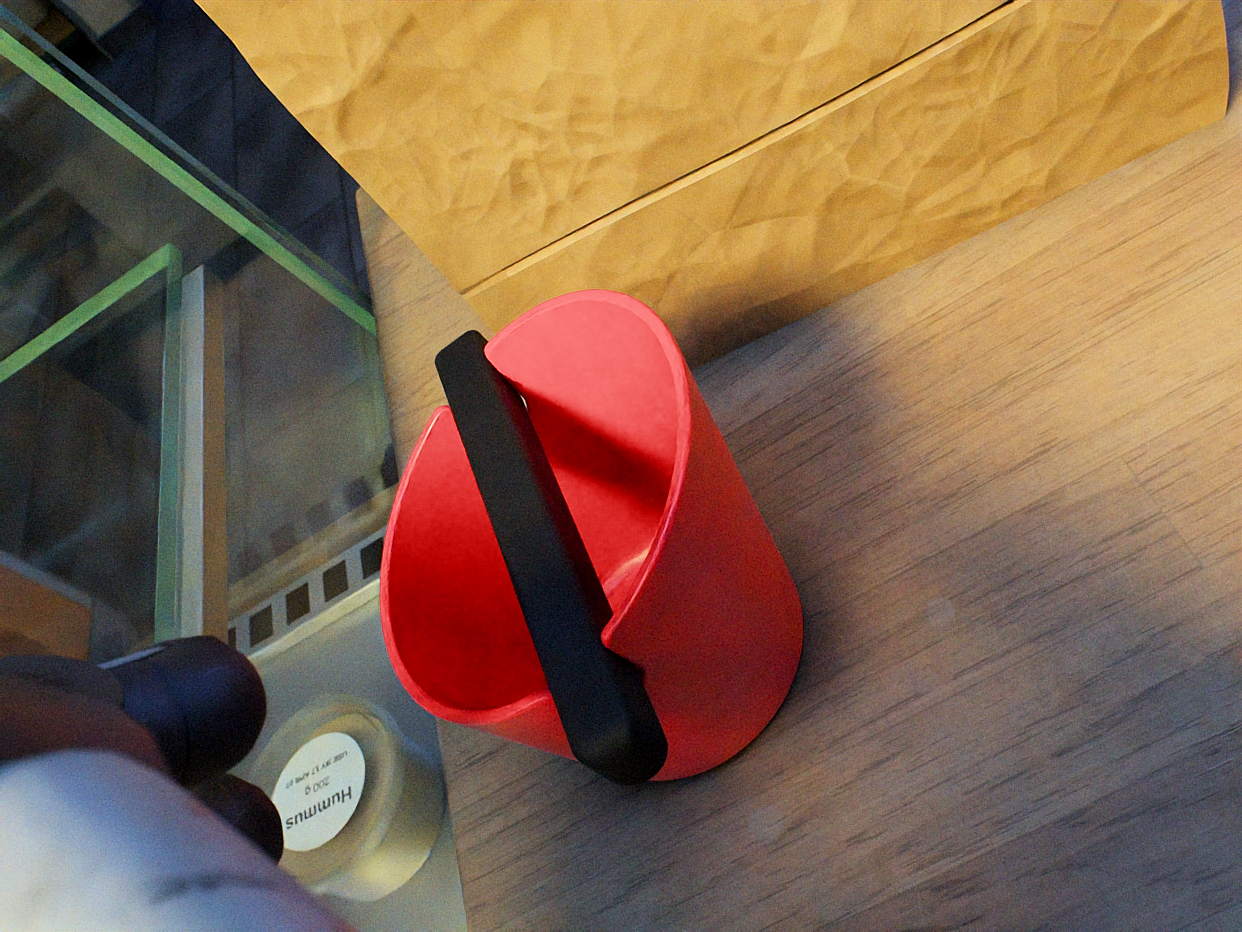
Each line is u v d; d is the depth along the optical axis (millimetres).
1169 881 273
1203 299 347
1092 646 310
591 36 326
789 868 319
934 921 294
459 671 335
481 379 337
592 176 361
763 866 323
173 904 85
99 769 97
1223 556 305
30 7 3850
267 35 314
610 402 344
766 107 347
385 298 564
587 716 257
